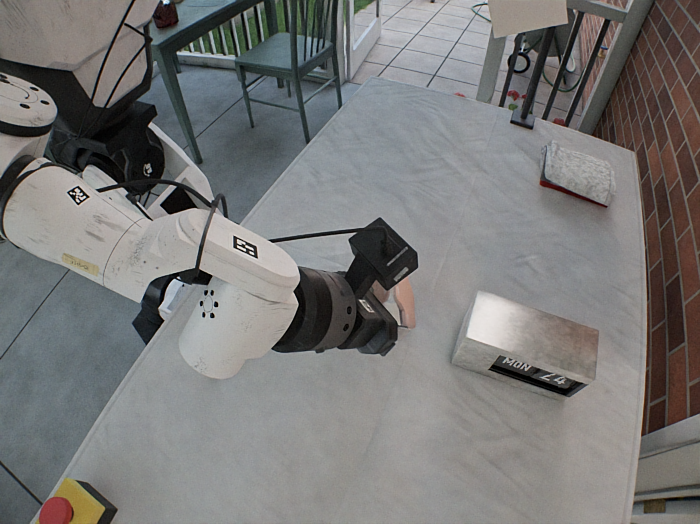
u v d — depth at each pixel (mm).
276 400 517
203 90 2553
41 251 232
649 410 713
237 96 2471
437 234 692
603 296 610
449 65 2721
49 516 339
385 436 488
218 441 481
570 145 863
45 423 1181
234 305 291
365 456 473
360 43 2536
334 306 371
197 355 309
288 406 512
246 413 505
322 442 484
